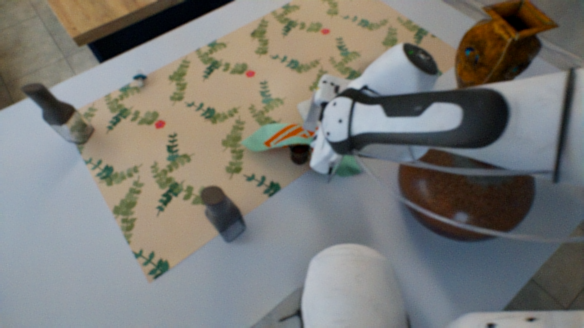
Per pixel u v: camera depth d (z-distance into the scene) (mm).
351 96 446
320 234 742
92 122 916
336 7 1151
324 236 739
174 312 667
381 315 299
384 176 812
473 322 233
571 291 1460
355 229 746
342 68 1001
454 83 962
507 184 611
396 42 1054
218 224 643
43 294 691
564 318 202
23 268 719
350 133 434
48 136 897
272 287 687
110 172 834
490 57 712
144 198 795
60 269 716
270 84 974
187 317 662
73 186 818
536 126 288
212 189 598
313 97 655
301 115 904
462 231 636
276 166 832
